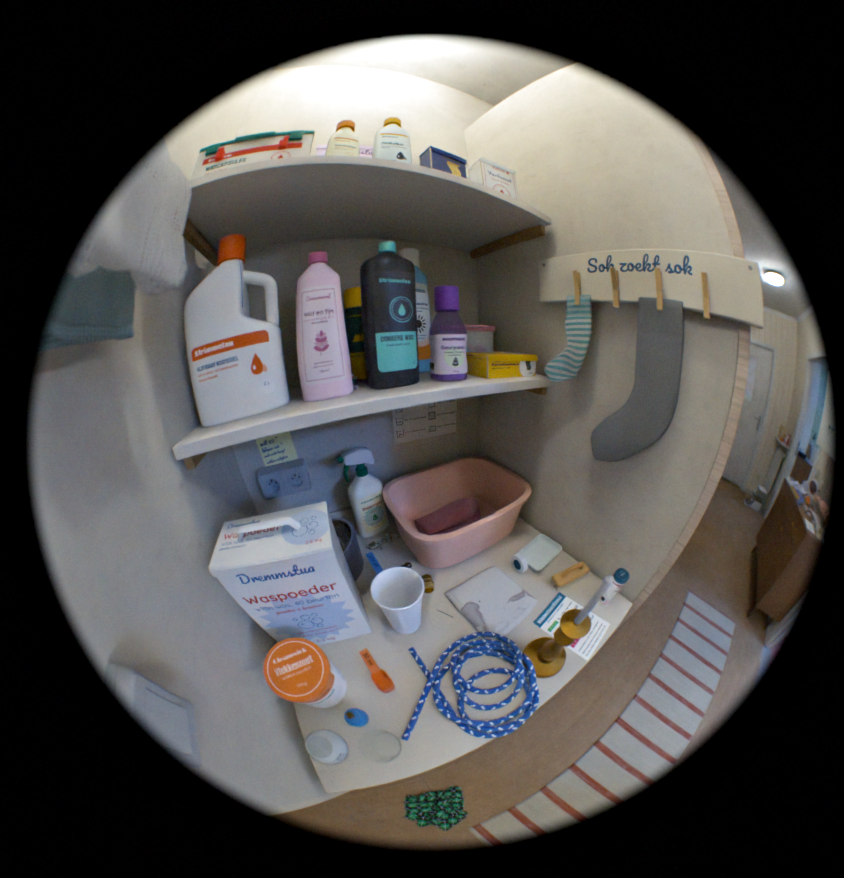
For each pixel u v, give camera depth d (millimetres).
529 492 586
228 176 102
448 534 473
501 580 484
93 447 66
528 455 638
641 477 352
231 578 226
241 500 467
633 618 876
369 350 366
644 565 344
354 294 432
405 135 203
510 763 349
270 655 223
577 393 459
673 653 531
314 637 328
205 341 226
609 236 264
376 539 638
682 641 560
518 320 551
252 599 250
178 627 113
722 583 700
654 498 328
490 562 549
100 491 70
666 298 214
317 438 590
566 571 439
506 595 447
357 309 446
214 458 368
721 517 1257
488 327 541
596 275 311
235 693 128
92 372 59
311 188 208
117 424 105
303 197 226
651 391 279
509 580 482
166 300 179
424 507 744
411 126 312
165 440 204
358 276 492
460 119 331
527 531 635
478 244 524
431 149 227
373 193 263
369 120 258
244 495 496
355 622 352
